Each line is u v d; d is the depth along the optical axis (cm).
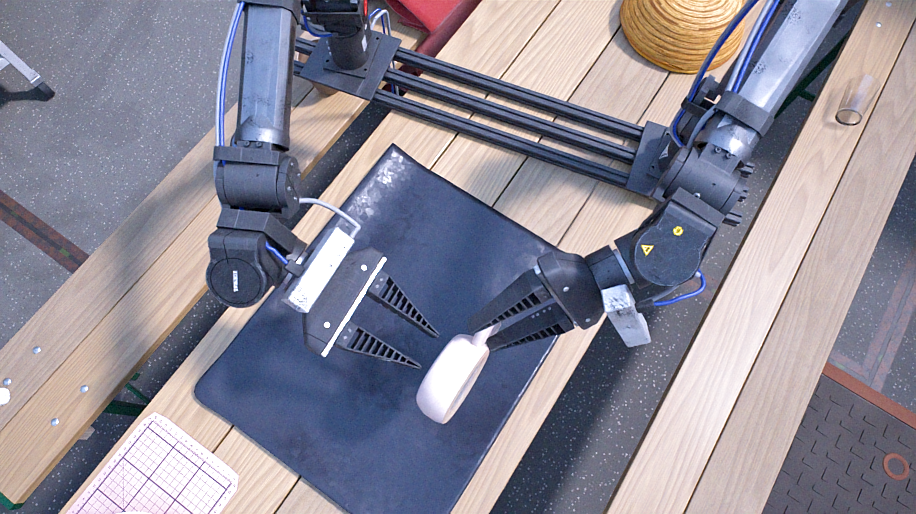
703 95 77.7
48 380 114.0
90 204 177.6
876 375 162.6
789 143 187.1
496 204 94.7
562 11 107.9
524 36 105.9
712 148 55.8
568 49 105.0
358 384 84.6
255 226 54.4
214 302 167.7
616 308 54.1
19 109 188.6
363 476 80.3
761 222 126.7
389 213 93.9
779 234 125.8
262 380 84.8
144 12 202.0
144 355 116.2
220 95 56.2
